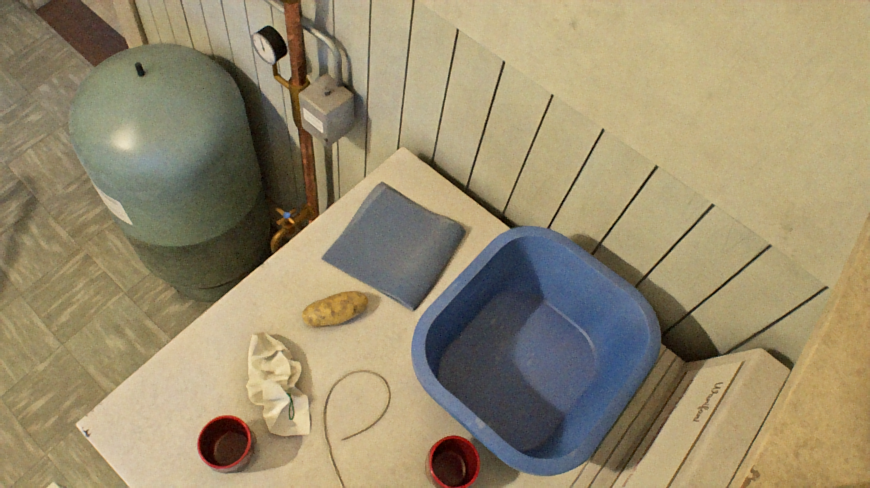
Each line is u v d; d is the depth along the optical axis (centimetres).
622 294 90.3
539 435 90.9
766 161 70.3
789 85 62.6
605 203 93.0
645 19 69.0
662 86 73.2
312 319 93.2
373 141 127.6
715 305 91.7
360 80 116.0
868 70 55.8
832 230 69.9
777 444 42.1
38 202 200.7
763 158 70.3
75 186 205.2
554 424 92.0
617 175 87.6
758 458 41.5
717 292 89.7
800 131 65.0
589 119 84.3
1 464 160.9
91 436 84.0
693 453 78.3
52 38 235.2
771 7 58.7
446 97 101.8
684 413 87.6
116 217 147.9
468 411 78.8
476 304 96.5
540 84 86.0
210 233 151.7
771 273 80.6
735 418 80.2
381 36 103.0
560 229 104.6
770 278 81.2
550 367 96.2
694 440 80.4
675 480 76.7
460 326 96.0
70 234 196.6
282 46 116.9
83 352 179.2
